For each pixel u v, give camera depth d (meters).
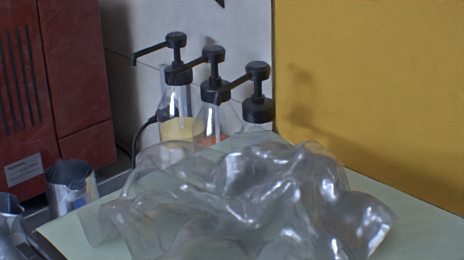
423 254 0.540
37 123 1.034
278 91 0.929
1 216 0.914
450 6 0.676
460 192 0.747
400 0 0.723
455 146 0.732
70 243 0.569
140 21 1.115
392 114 0.789
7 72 0.965
